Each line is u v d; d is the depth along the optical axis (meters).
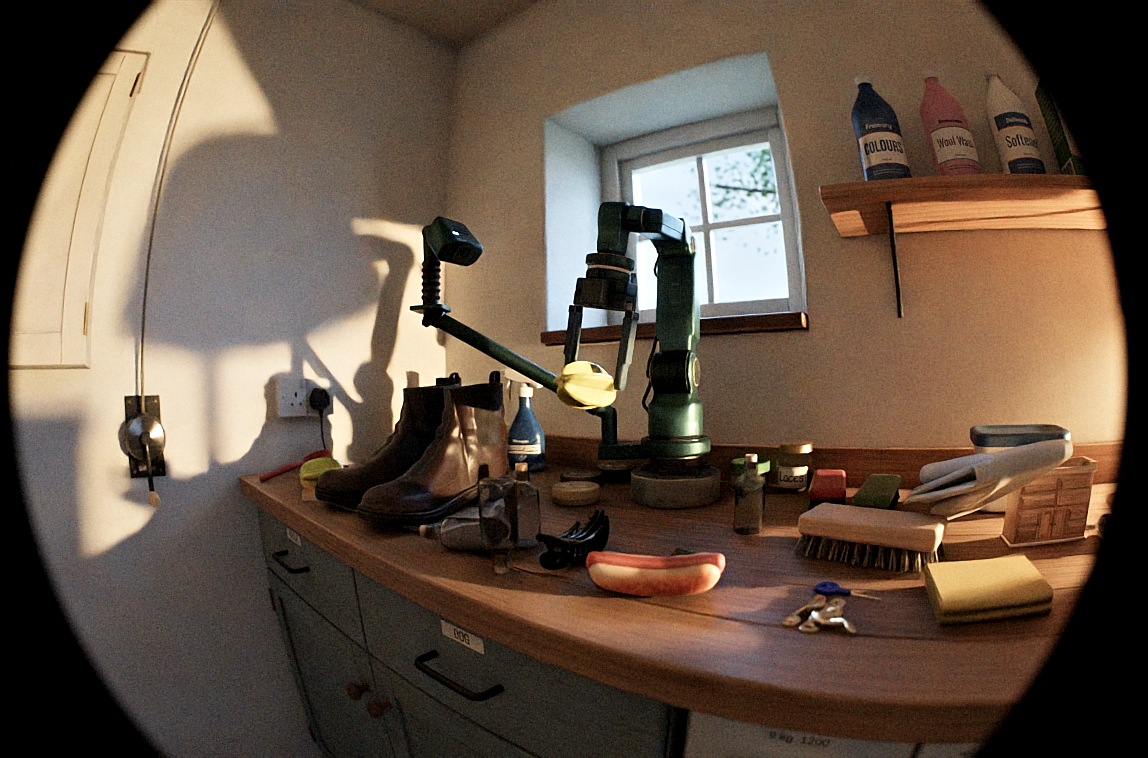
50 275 0.466
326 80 1.062
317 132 1.065
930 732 0.184
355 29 1.105
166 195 0.764
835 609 0.334
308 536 0.666
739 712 0.271
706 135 1.192
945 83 0.601
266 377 0.996
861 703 0.220
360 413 1.201
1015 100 0.425
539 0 1.202
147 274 0.724
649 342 1.028
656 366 0.788
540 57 1.200
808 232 0.815
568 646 0.361
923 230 0.668
